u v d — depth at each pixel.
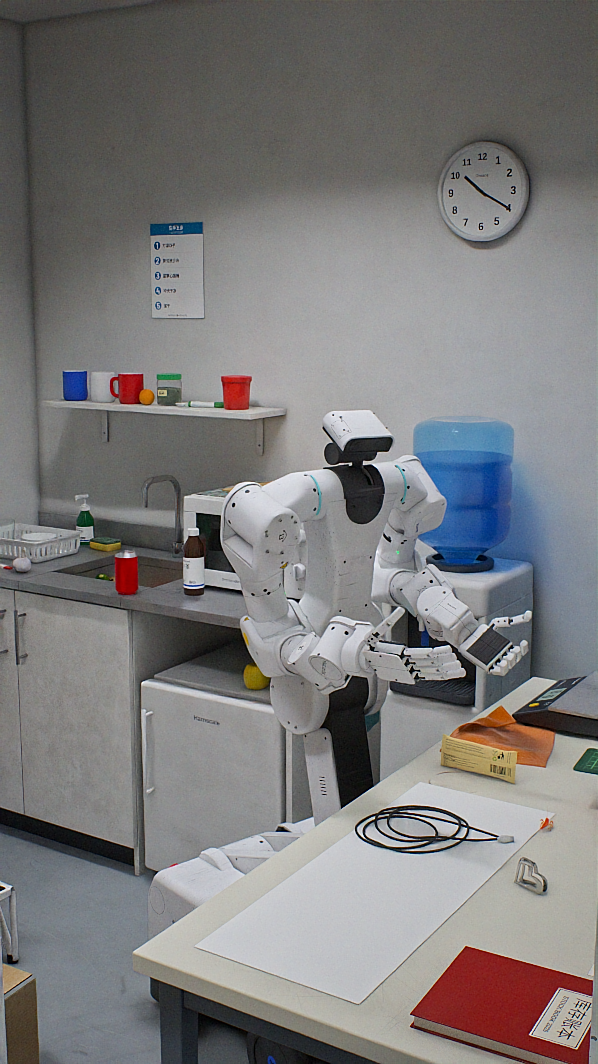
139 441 4.120
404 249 3.481
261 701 3.361
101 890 3.564
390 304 3.533
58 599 3.621
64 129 4.079
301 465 3.786
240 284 3.801
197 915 1.814
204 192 3.818
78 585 3.620
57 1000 3.006
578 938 1.749
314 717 2.573
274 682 2.658
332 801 2.639
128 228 4.001
